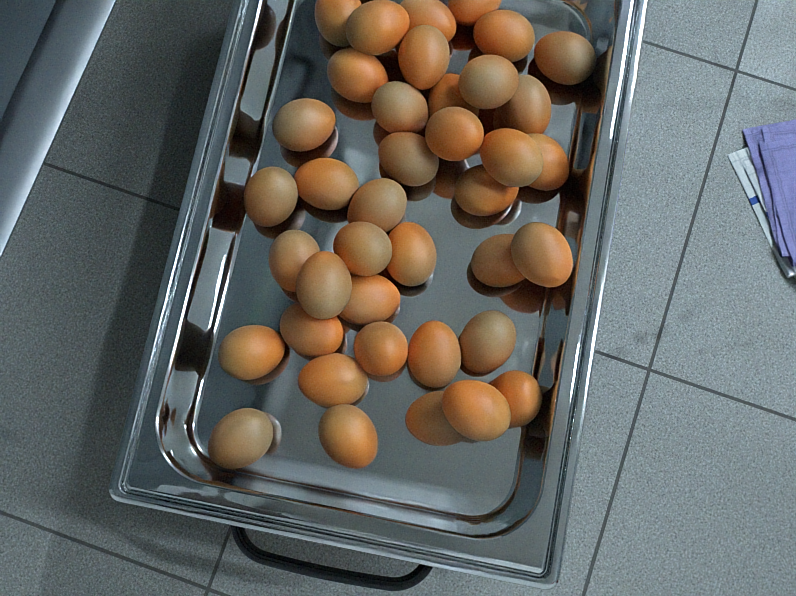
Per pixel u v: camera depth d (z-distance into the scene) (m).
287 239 0.689
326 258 0.659
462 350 0.684
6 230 0.832
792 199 0.829
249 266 0.728
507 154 0.665
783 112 0.858
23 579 0.772
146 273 0.826
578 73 0.726
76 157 0.849
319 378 0.665
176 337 0.652
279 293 0.724
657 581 0.772
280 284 0.691
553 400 0.648
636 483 0.789
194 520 0.782
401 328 0.718
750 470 0.791
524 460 0.689
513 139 0.668
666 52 0.871
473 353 0.675
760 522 0.782
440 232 0.734
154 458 0.635
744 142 0.852
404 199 0.702
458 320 0.719
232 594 0.770
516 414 0.657
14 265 0.828
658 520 0.782
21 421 0.799
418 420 0.665
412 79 0.710
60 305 0.820
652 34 0.875
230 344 0.669
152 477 0.632
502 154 0.667
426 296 0.723
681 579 0.772
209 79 0.865
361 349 0.669
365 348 0.665
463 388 0.633
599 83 0.714
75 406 0.802
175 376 0.659
